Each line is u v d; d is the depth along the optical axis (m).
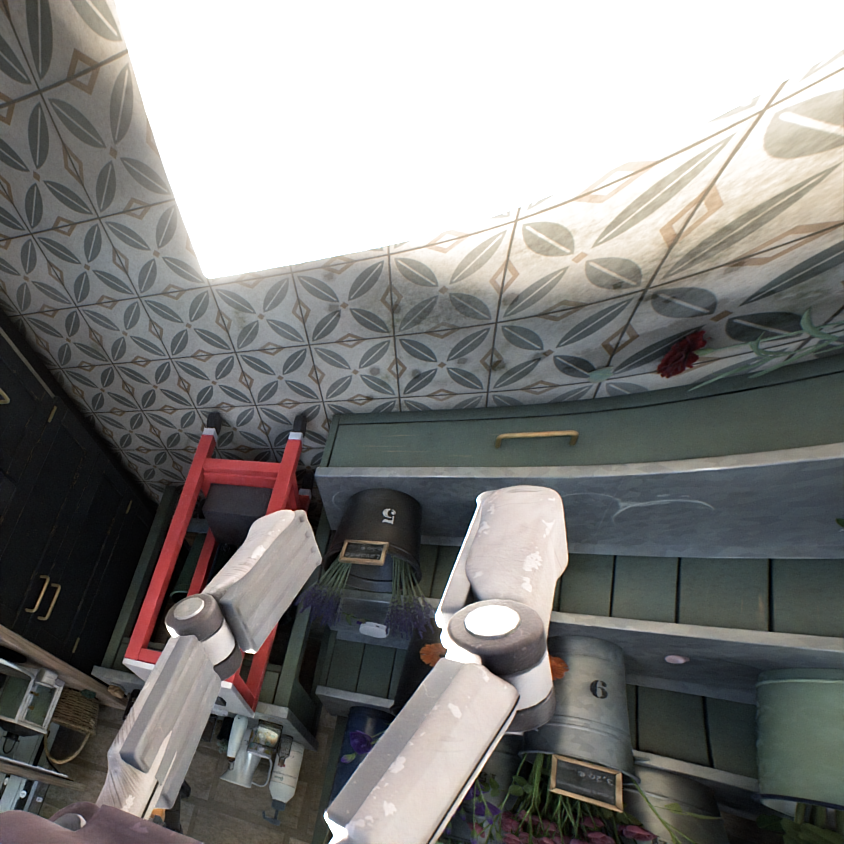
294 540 0.131
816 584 1.313
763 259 1.106
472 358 1.327
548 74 0.324
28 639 1.801
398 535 1.433
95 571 2.064
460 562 0.096
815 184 1.039
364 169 0.362
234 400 1.694
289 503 1.711
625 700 1.392
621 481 1.253
